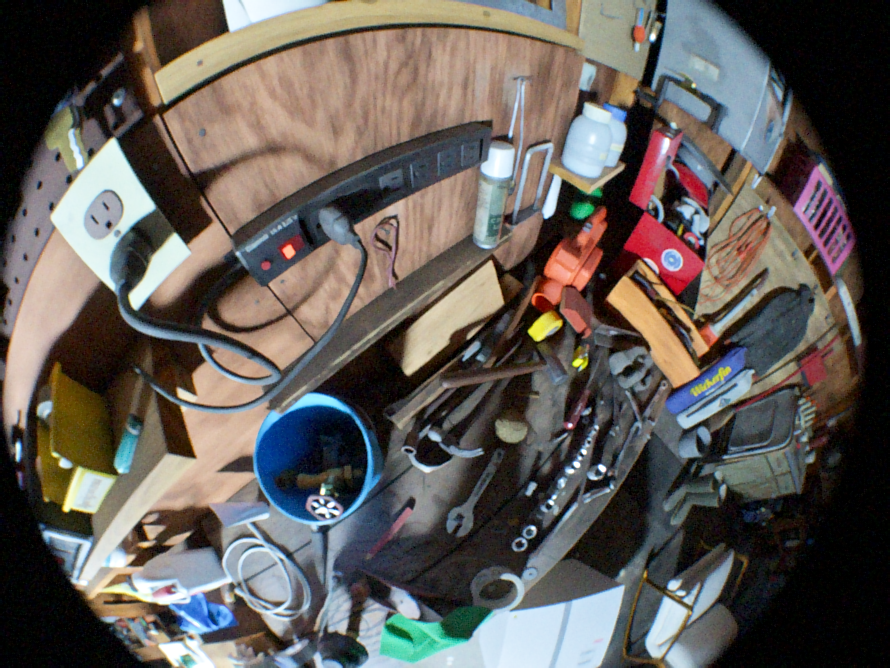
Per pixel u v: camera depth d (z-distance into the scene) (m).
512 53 0.195
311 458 0.434
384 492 0.475
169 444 0.109
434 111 0.219
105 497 0.072
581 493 0.447
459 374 0.504
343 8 0.079
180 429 0.130
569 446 0.499
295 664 0.183
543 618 0.540
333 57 0.119
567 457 0.488
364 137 0.198
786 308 0.460
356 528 0.437
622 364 0.541
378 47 0.130
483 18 0.131
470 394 0.551
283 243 0.191
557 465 0.482
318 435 0.483
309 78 0.123
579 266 0.532
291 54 0.098
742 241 0.649
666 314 0.530
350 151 0.201
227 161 0.131
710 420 1.135
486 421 0.538
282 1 0.055
